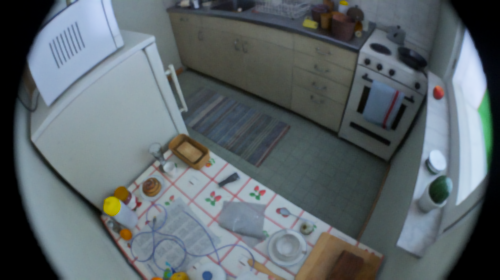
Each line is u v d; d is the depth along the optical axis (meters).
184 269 0.646
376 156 1.744
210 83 2.542
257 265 0.648
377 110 1.310
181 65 2.711
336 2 1.571
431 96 0.726
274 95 2.034
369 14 1.452
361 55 1.222
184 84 2.579
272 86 1.971
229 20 1.732
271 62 1.784
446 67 0.755
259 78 2.007
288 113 2.138
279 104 2.072
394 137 1.420
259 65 1.894
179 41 2.396
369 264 0.571
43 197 0.373
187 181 0.877
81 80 0.559
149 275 0.622
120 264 0.583
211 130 2.052
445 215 0.393
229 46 1.959
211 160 0.938
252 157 1.829
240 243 0.706
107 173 0.764
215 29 1.909
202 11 1.815
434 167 0.480
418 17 1.146
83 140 0.620
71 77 0.523
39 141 0.448
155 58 0.744
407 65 1.073
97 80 0.585
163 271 0.637
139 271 0.629
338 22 1.201
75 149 0.599
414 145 1.059
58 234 0.330
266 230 0.732
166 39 2.326
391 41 1.305
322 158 1.782
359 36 1.295
